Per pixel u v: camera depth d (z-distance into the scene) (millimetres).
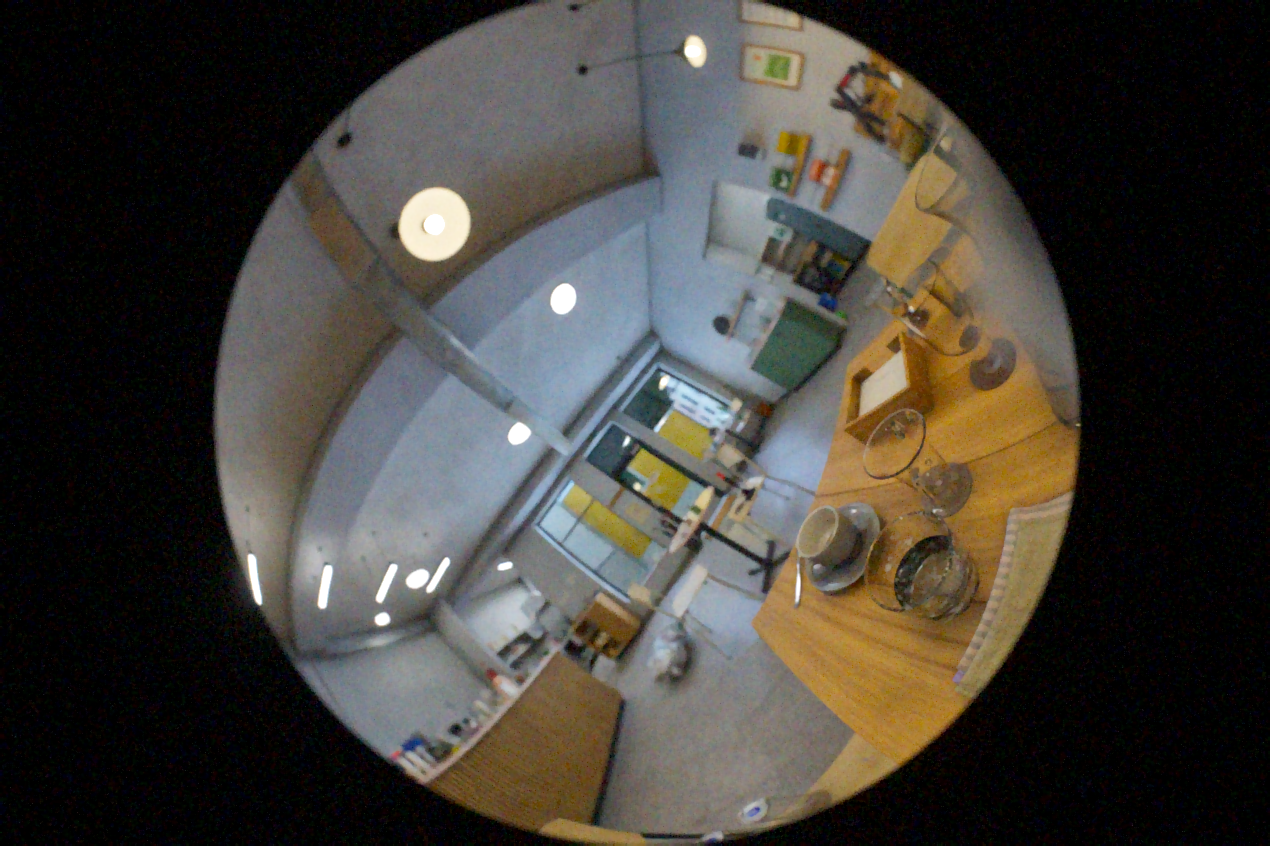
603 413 4425
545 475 3711
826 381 2262
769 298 2645
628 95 1033
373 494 1280
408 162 459
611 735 886
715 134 1281
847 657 115
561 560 3564
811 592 235
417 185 621
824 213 1418
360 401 877
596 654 4064
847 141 712
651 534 3722
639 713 1087
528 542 3689
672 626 1629
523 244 1386
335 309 601
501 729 541
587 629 3039
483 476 2657
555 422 3592
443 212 486
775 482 2265
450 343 1153
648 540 6030
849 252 2386
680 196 2103
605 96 939
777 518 1761
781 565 1283
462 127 529
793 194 1444
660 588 3343
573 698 1167
